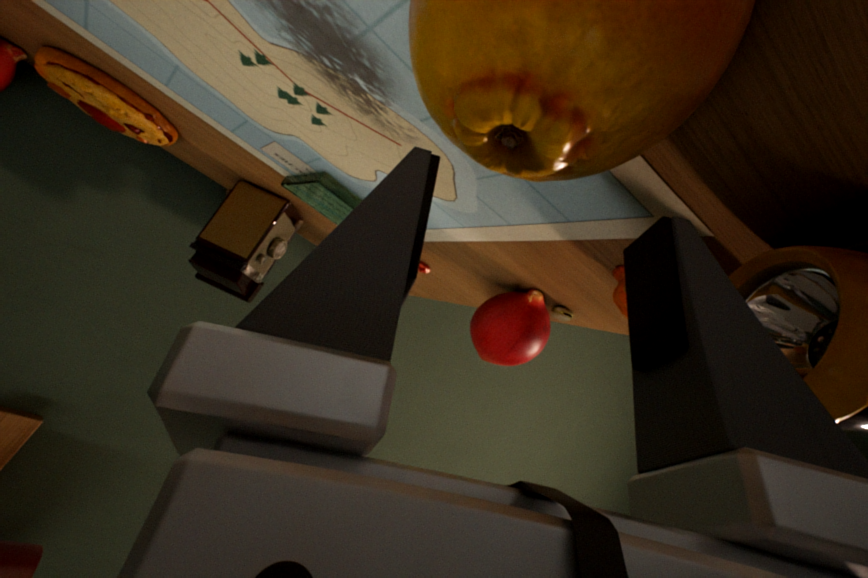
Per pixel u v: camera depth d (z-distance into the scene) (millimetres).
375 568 54
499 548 58
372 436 66
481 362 964
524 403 1035
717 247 277
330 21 252
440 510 58
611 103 122
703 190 240
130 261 649
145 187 649
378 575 54
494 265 461
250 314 74
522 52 117
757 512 75
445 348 916
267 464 57
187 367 64
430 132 297
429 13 129
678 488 88
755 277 228
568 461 1121
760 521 74
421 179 99
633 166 243
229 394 64
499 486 75
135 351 663
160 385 63
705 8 115
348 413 66
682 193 248
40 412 626
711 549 78
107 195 631
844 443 88
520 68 120
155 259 662
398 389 873
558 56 115
